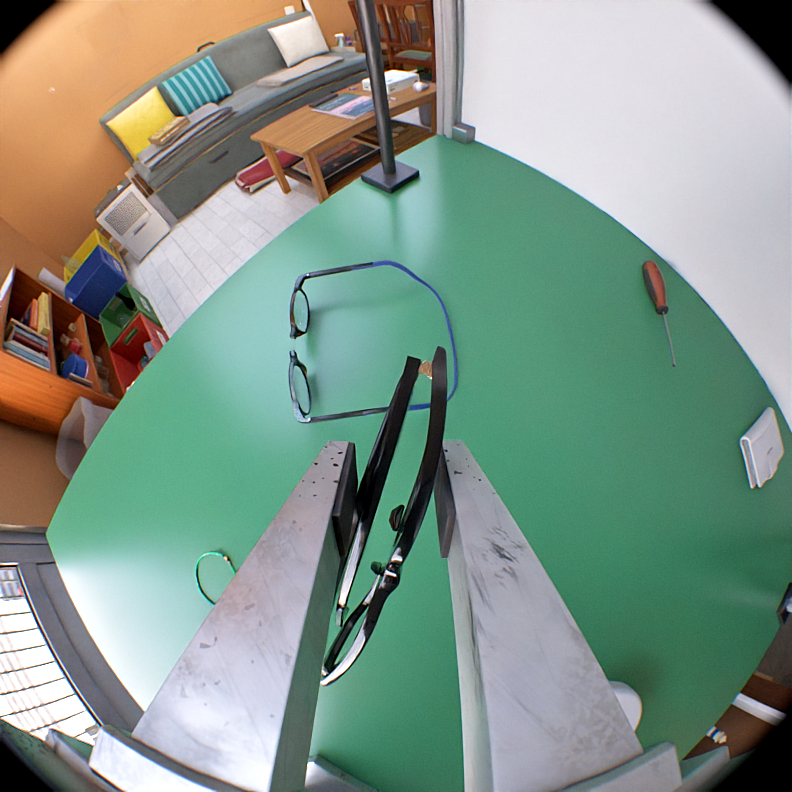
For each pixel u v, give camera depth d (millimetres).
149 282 1440
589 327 285
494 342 292
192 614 246
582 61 163
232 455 290
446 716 194
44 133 654
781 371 191
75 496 299
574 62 171
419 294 315
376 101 252
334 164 1281
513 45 198
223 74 1265
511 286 307
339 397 294
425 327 304
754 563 167
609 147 242
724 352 253
